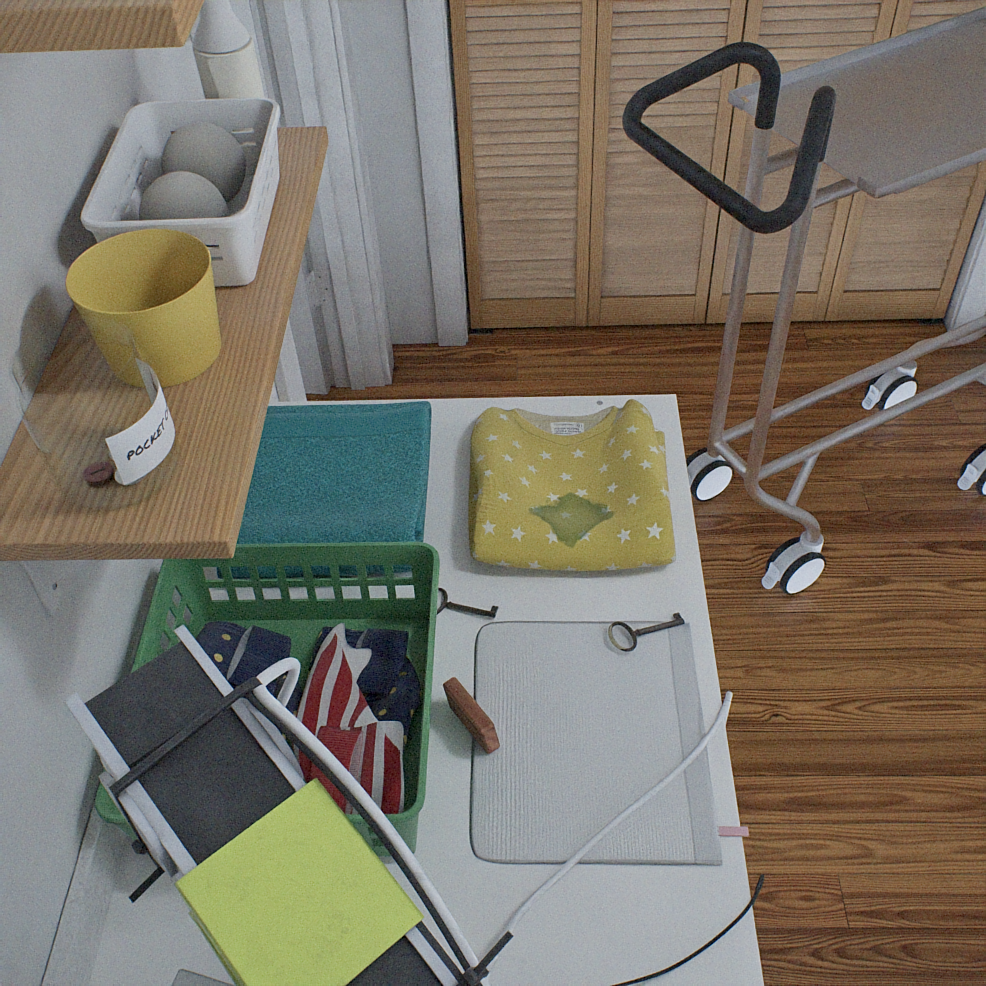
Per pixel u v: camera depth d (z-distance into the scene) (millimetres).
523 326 2768
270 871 445
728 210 1479
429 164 2392
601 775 942
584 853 891
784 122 1674
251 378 787
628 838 899
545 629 1052
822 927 1736
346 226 2338
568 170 2455
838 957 1703
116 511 703
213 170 889
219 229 812
